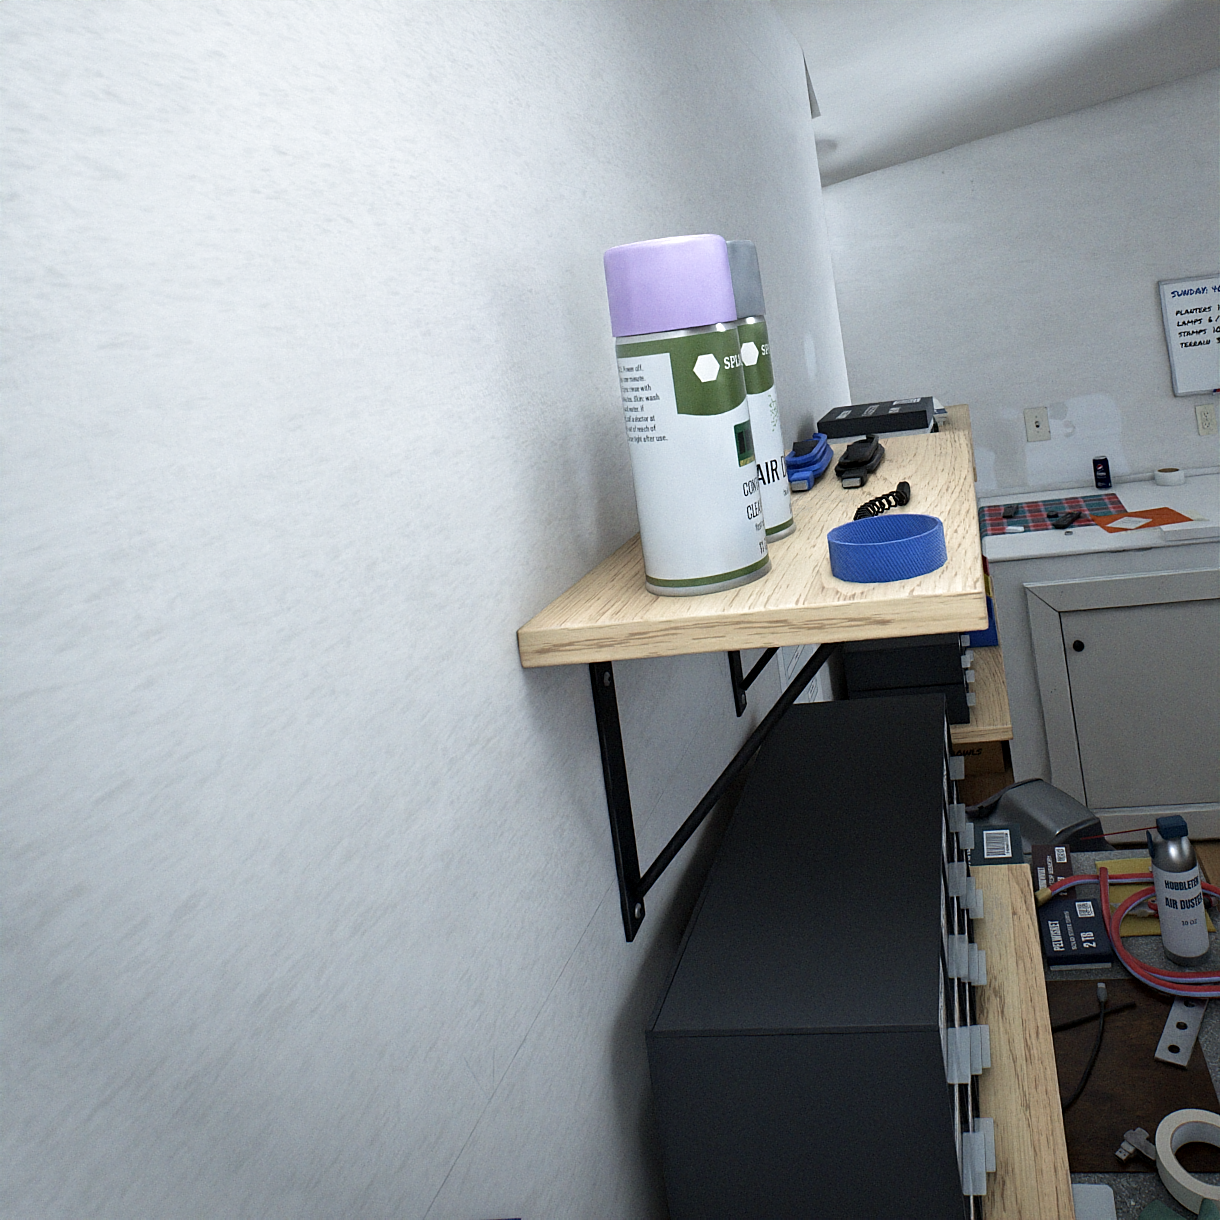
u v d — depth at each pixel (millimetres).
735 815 697
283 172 348
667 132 858
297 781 314
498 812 430
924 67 2355
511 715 453
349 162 388
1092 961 1484
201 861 273
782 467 584
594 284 633
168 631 273
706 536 484
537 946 447
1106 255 3858
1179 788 3015
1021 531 3323
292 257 346
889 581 462
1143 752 3030
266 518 316
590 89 677
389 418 391
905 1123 480
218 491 298
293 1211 288
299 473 335
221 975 275
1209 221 3800
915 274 3969
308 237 357
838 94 2381
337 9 394
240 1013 279
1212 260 3800
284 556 322
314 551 337
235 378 311
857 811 680
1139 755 3032
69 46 267
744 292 573
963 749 3592
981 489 3934
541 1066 436
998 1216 557
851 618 444
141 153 287
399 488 391
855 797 700
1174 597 2989
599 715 543
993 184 3921
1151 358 3835
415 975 359
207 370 300
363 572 361
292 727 315
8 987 218
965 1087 575
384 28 427
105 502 259
